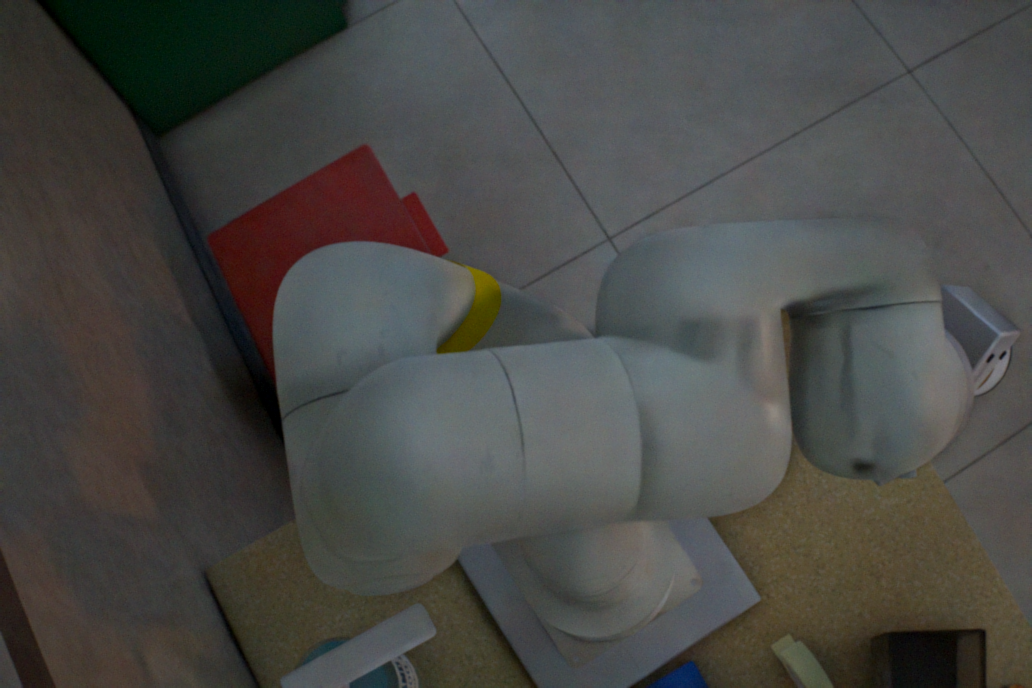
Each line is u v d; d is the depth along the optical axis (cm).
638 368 47.0
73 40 169.0
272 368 145.1
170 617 86.4
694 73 191.1
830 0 192.7
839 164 183.5
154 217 164.2
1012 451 166.9
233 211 193.2
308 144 195.3
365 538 45.4
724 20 193.6
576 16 196.8
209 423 133.0
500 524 45.2
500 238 186.1
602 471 45.6
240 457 139.0
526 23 197.5
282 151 195.5
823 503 95.5
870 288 50.5
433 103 194.8
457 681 94.5
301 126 196.5
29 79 129.6
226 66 192.8
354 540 46.1
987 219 178.0
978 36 187.7
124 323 119.2
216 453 128.7
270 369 145.2
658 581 86.5
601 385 46.1
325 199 151.2
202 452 123.0
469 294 61.0
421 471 43.1
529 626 93.9
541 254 184.5
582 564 67.7
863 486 95.5
